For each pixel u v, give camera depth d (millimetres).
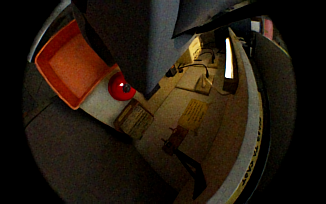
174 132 310
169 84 478
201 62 588
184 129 316
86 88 181
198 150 242
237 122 71
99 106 233
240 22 200
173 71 410
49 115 53
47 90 242
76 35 90
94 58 171
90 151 116
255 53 230
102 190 51
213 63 464
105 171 100
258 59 204
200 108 350
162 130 378
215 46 616
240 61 100
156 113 468
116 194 61
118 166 147
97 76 199
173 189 158
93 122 237
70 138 86
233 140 60
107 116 265
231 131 82
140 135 315
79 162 65
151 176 191
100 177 76
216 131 250
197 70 543
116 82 216
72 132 104
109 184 75
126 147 286
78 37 100
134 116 299
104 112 253
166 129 372
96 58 176
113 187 73
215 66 447
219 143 123
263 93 56
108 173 101
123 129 279
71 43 91
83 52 136
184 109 395
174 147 284
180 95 469
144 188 118
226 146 73
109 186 70
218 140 149
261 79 197
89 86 187
